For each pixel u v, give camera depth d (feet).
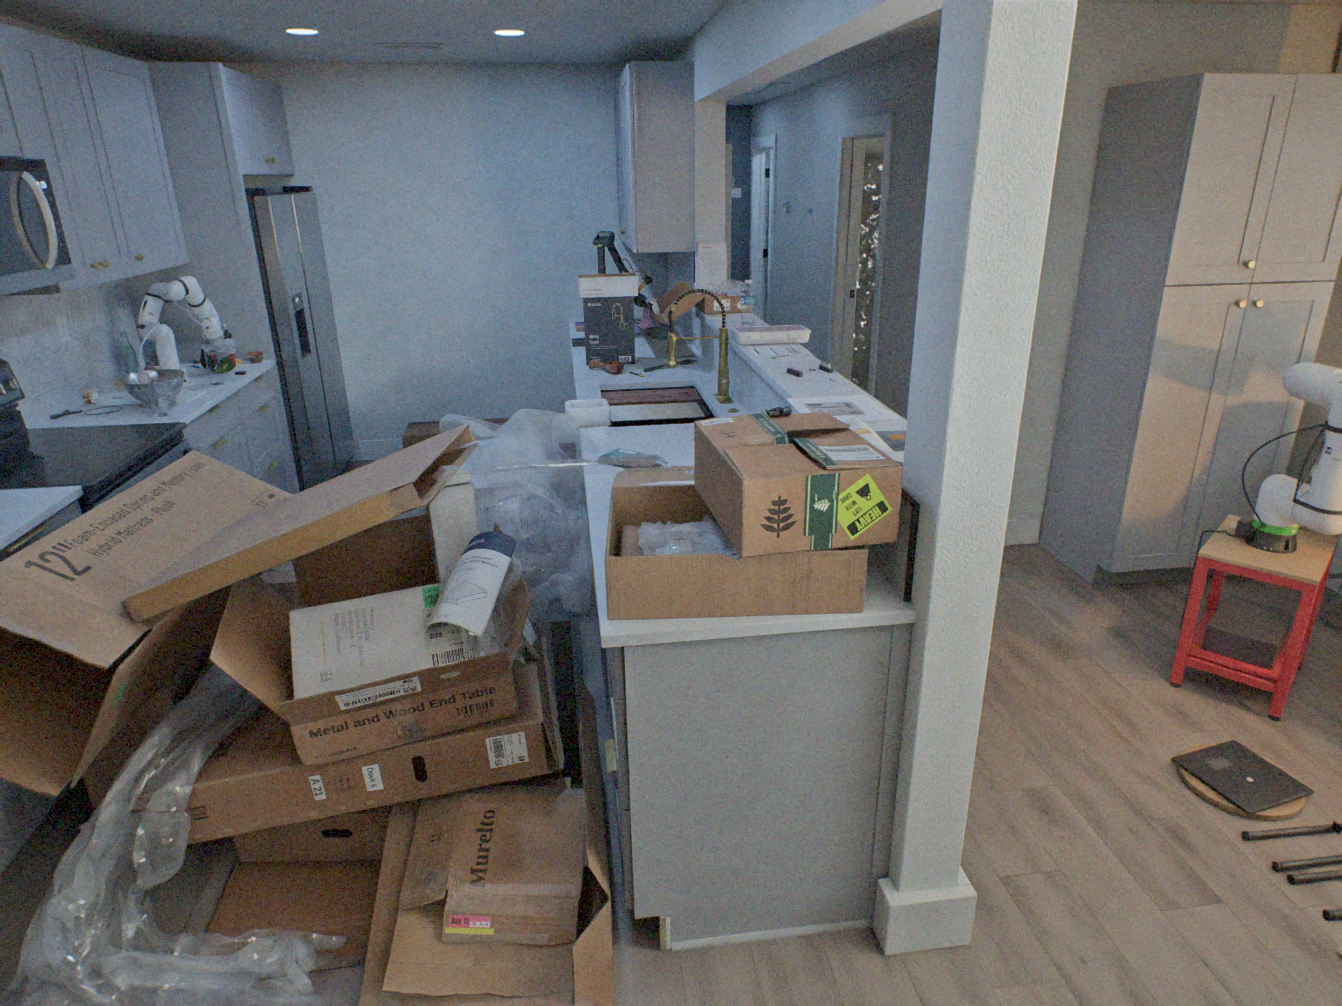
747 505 5.621
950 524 5.686
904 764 6.504
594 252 18.303
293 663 6.944
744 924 7.004
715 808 6.540
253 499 9.249
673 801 6.463
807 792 6.604
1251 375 11.689
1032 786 8.760
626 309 13.809
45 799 8.034
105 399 12.267
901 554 6.209
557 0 10.909
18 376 11.228
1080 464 13.104
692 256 15.083
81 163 11.118
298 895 7.520
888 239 17.227
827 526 5.801
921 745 6.315
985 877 7.641
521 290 18.380
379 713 6.957
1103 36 11.731
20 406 11.233
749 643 6.058
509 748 7.346
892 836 6.860
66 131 10.781
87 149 11.282
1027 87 4.765
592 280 13.538
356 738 6.959
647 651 5.971
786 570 5.906
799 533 5.779
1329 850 7.888
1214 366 11.565
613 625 5.935
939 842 6.679
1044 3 4.623
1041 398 13.535
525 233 17.982
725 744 6.340
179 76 13.210
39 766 6.670
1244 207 10.828
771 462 5.828
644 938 7.080
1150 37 11.818
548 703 8.192
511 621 7.526
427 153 17.197
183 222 13.932
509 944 6.797
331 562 8.448
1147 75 11.993
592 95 17.224
